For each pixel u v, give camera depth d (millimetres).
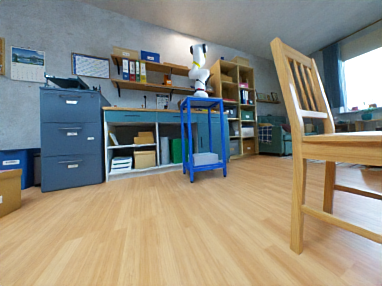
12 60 1588
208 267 458
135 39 2205
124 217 779
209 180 1358
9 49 1596
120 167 1589
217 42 2879
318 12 2271
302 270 433
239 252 510
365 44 2557
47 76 1294
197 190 1120
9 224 766
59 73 1780
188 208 844
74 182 1326
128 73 1863
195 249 534
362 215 692
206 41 2801
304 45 3122
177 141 1907
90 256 525
